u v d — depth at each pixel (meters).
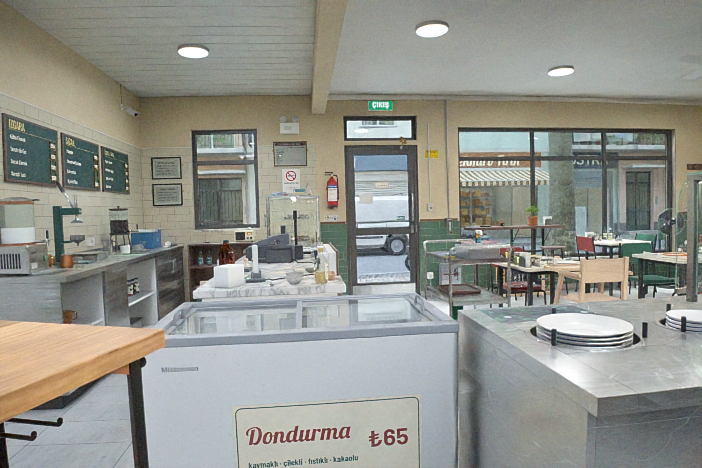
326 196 6.392
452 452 1.530
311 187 6.363
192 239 6.219
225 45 4.329
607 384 0.890
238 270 2.175
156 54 4.483
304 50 4.548
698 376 0.903
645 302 1.629
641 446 0.880
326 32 3.452
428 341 1.502
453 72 5.409
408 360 1.498
